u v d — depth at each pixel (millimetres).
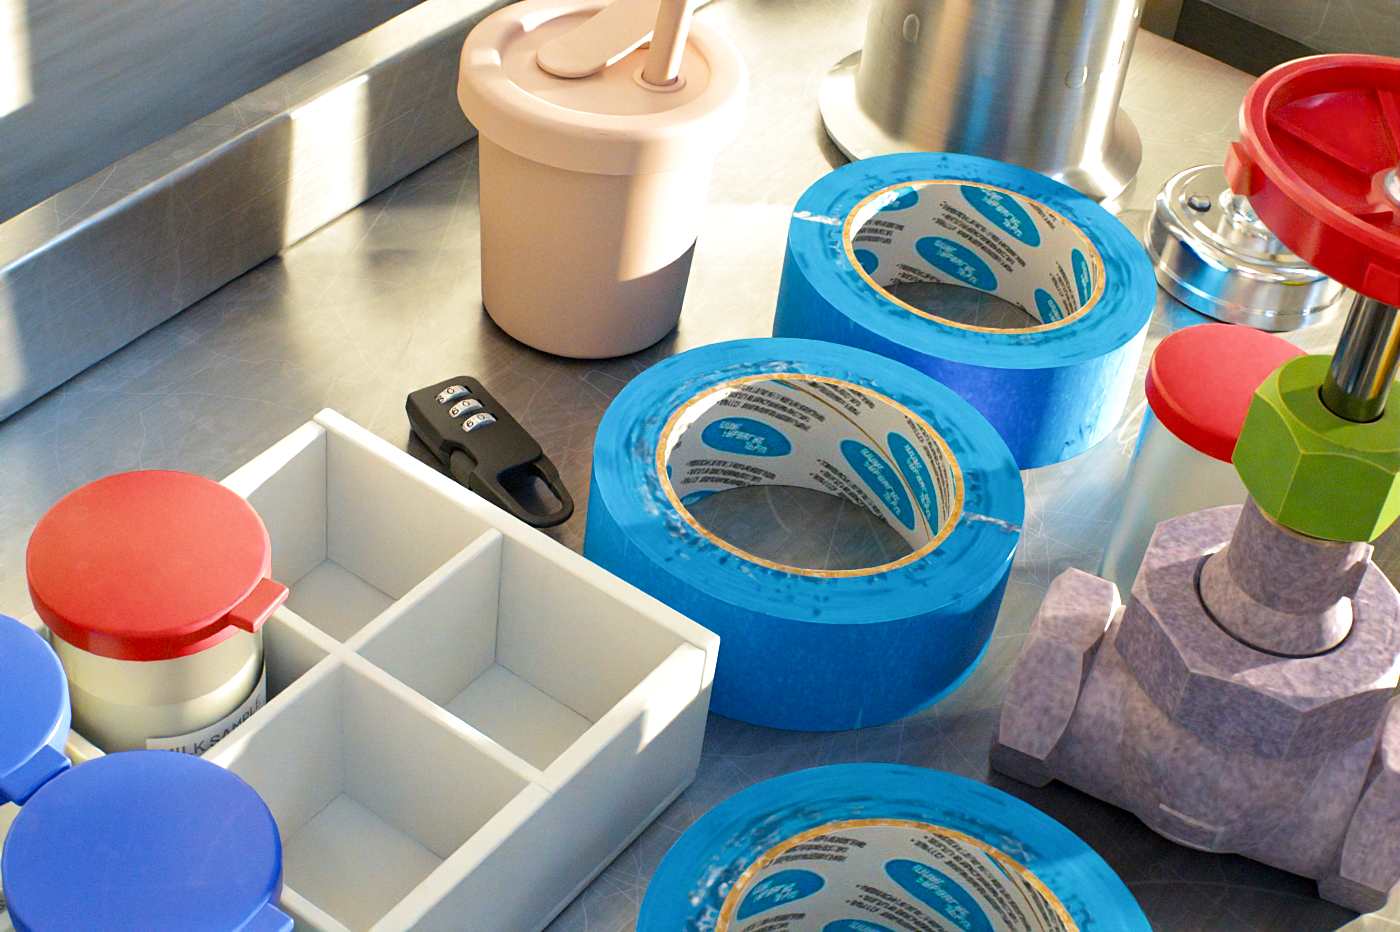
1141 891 507
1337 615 472
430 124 701
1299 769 483
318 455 529
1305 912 507
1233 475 635
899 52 720
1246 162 402
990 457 566
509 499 573
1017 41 694
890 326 607
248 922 371
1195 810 488
